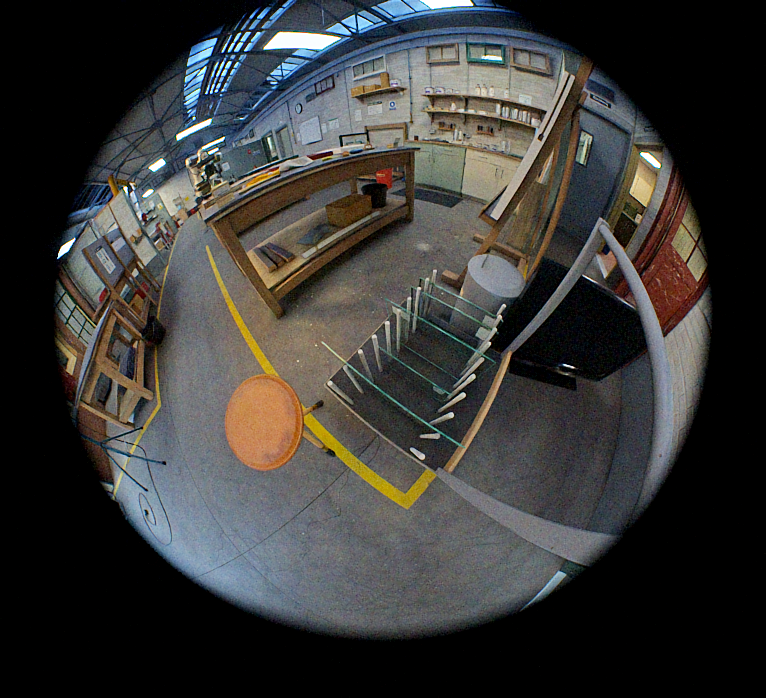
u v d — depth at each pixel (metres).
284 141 4.911
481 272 0.744
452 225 1.952
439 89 1.548
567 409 0.690
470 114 1.704
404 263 1.537
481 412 0.577
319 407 0.877
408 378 0.719
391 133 2.879
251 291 1.481
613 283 1.137
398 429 0.634
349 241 1.488
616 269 1.096
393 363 0.671
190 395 0.860
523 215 1.376
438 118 2.148
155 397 0.782
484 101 1.454
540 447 0.610
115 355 1.000
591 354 0.595
